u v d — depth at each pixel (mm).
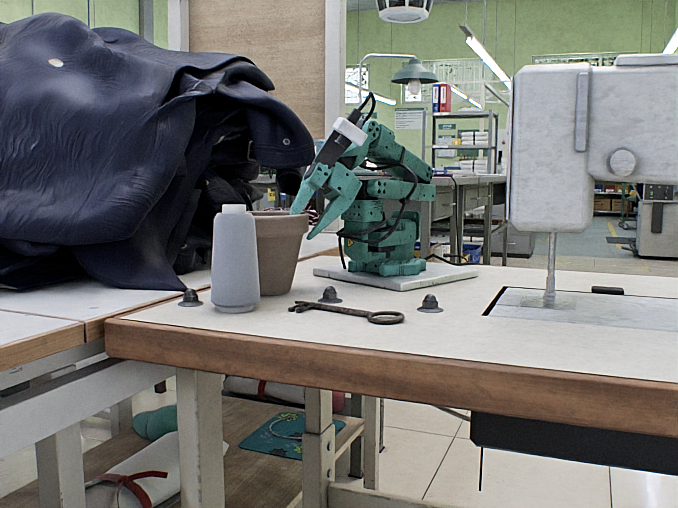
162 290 785
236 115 1023
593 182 654
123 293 765
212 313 663
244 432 1618
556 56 13442
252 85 1033
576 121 638
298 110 1573
